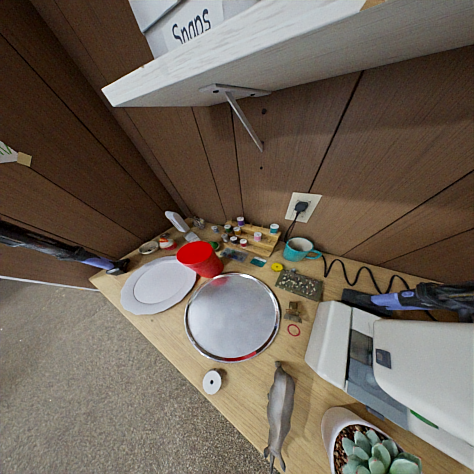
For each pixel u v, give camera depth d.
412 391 0.113
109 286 0.450
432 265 0.321
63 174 0.351
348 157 0.221
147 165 0.497
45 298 1.202
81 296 1.178
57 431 0.629
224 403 0.234
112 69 0.271
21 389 0.754
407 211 0.249
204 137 0.306
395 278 0.369
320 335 0.248
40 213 0.350
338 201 0.292
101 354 0.839
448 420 0.091
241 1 0.100
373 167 0.218
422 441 0.190
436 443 0.151
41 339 0.944
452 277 0.324
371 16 0.062
